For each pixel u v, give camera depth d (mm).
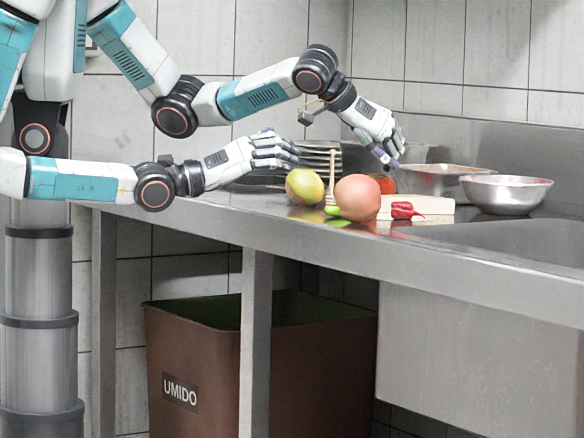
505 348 2006
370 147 2533
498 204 2468
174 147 3054
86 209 2947
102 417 2923
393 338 2220
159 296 3076
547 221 2469
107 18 2555
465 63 2948
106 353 2912
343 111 2524
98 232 2877
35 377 2370
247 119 3155
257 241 2306
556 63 2726
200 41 3060
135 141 2997
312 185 2516
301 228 2200
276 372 2757
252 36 3137
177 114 2641
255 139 2357
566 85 2707
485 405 2046
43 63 2264
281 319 3155
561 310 1738
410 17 3091
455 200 2623
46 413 2377
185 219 2498
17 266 2364
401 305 2200
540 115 2771
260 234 2298
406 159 2782
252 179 2995
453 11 2971
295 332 2769
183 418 2828
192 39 3048
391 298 2220
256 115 3168
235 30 3111
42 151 2328
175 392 2845
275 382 2759
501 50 2855
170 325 2839
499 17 2854
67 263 2394
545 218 2468
